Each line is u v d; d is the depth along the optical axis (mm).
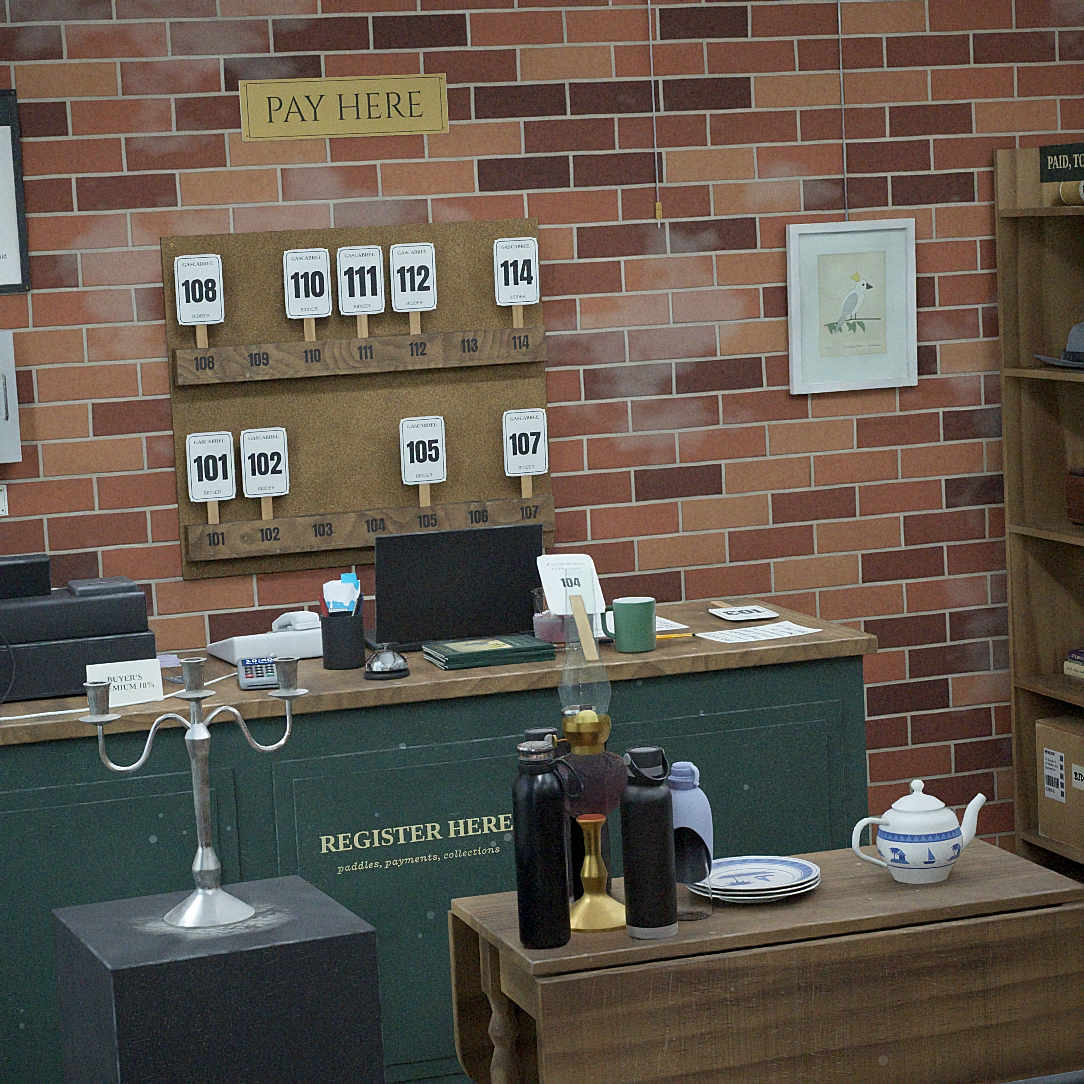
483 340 6628
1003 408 7089
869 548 7058
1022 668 7167
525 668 5112
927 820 4116
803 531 6997
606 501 6827
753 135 6855
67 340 6384
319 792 4998
